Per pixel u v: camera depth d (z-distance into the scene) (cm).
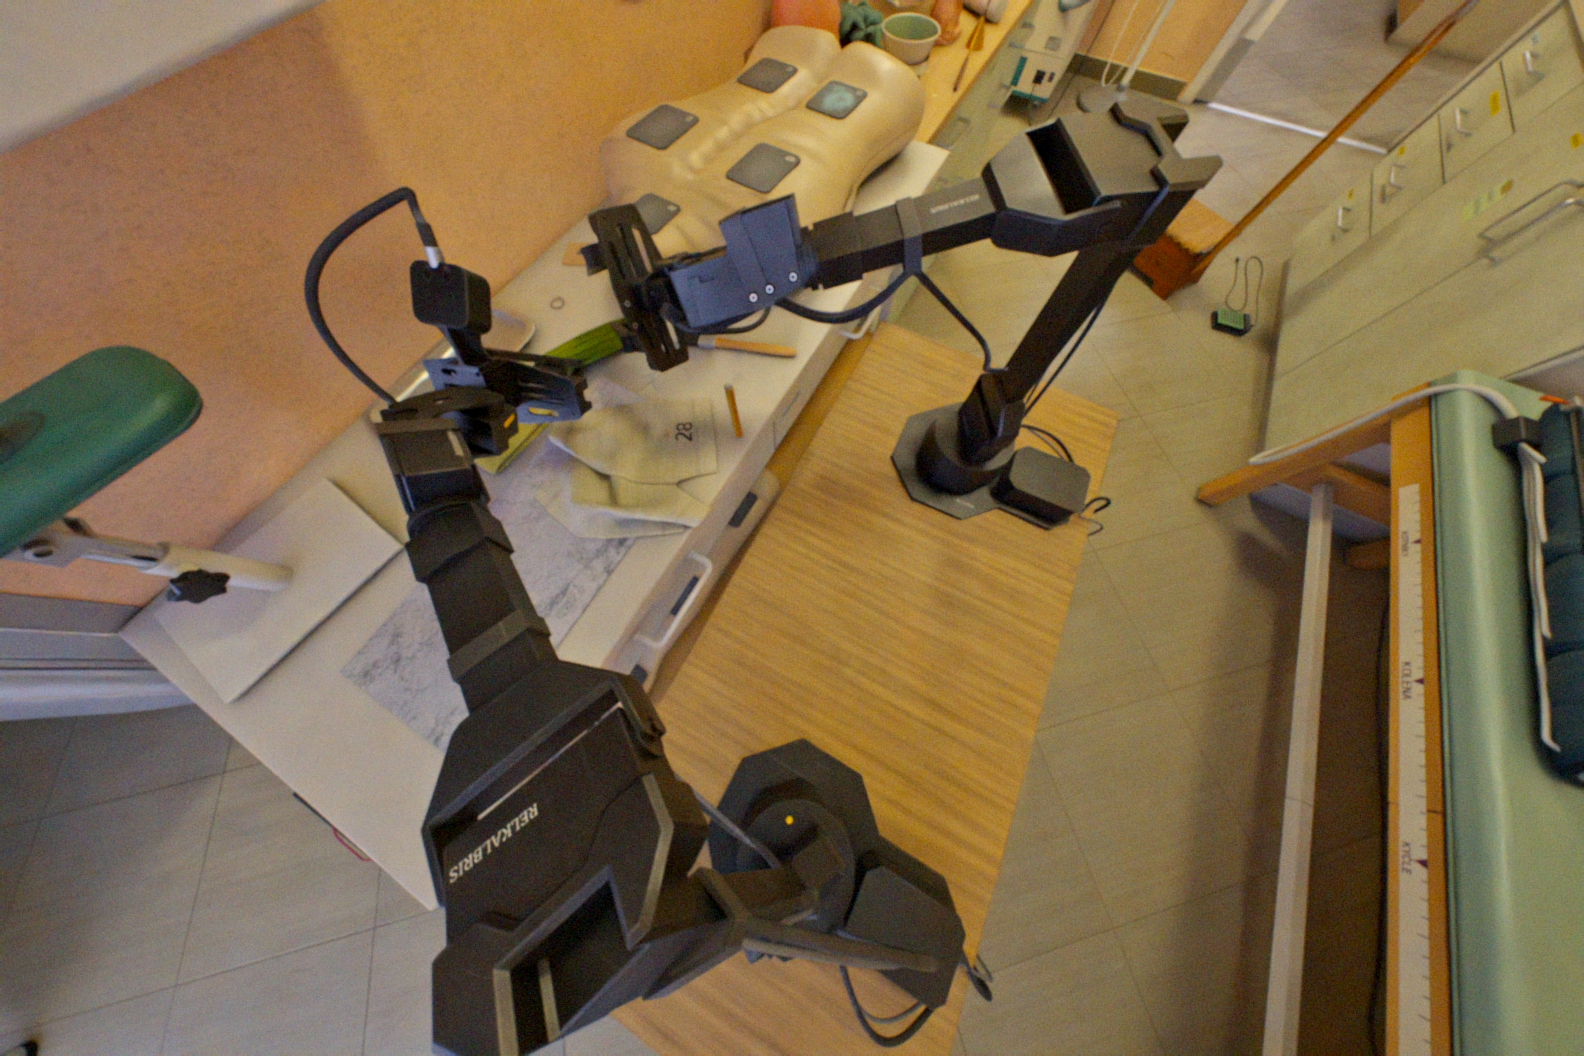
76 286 32.4
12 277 30.1
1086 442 69.6
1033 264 186.2
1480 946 53.9
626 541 46.2
